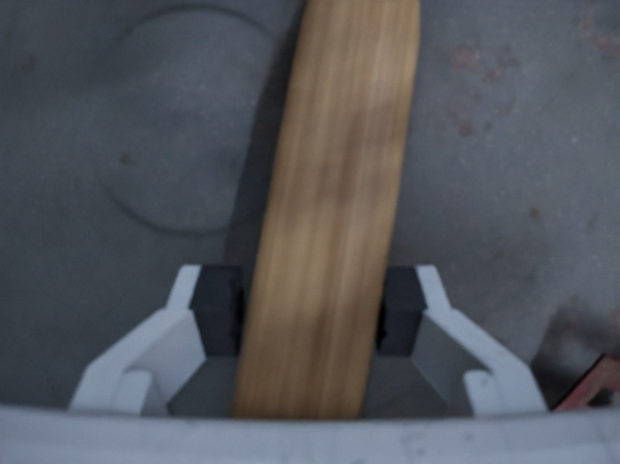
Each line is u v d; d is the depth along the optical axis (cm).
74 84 13.5
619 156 12.8
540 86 12.7
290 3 12.8
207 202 13.8
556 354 13.8
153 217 14.0
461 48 12.7
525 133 12.9
